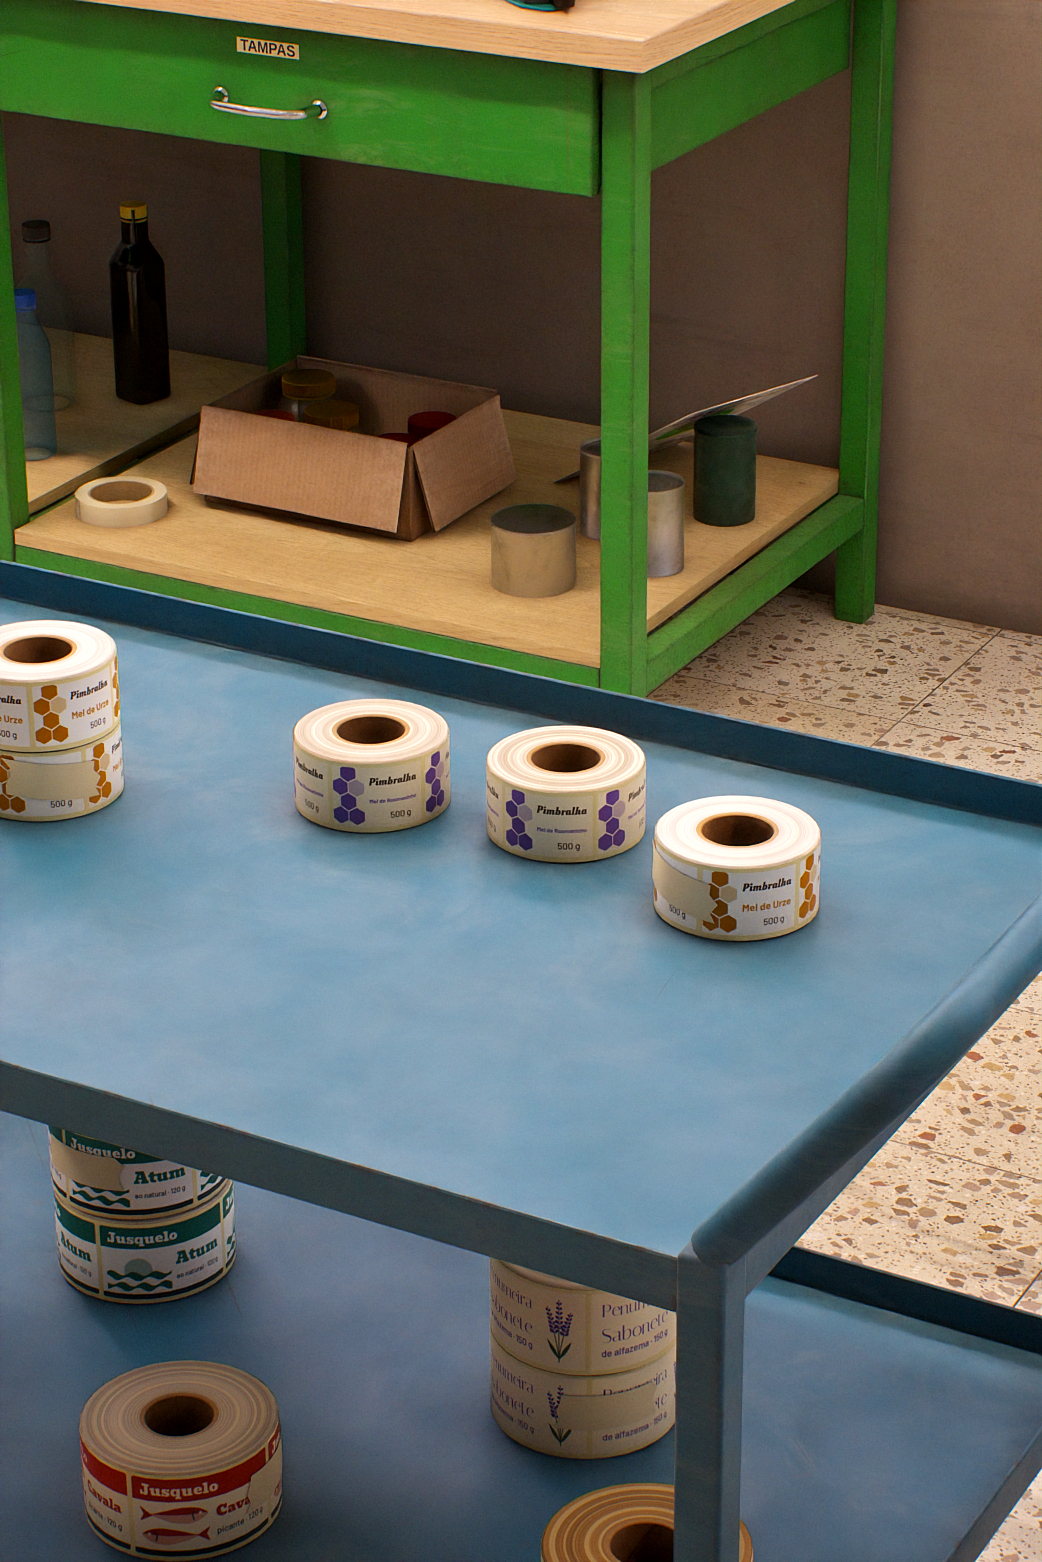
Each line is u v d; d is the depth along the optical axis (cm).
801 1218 172.5
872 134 436.3
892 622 463.7
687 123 398.8
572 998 194.1
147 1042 190.1
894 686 445.3
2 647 214.5
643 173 383.0
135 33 404.4
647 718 223.6
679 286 465.9
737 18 388.4
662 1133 181.3
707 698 442.4
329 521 442.8
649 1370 216.1
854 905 203.7
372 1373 225.5
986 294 445.1
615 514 398.3
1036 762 425.0
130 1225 230.1
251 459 443.3
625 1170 178.1
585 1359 213.8
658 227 464.2
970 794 214.2
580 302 474.2
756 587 431.5
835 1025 191.2
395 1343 228.4
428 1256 237.5
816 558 445.8
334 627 423.7
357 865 208.7
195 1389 213.4
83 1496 214.2
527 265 476.0
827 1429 219.8
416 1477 215.7
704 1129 181.6
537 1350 214.5
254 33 396.7
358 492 436.7
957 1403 222.1
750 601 430.8
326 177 486.4
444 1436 219.4
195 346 507.9
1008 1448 217.9
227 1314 231.5
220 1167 178.2
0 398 435.4
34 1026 191.7
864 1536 210.2
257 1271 236.0
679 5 383.5
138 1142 180.3
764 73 413.6
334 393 462.1
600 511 436.6
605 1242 167.8
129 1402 212.3
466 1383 224.4
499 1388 218.9
